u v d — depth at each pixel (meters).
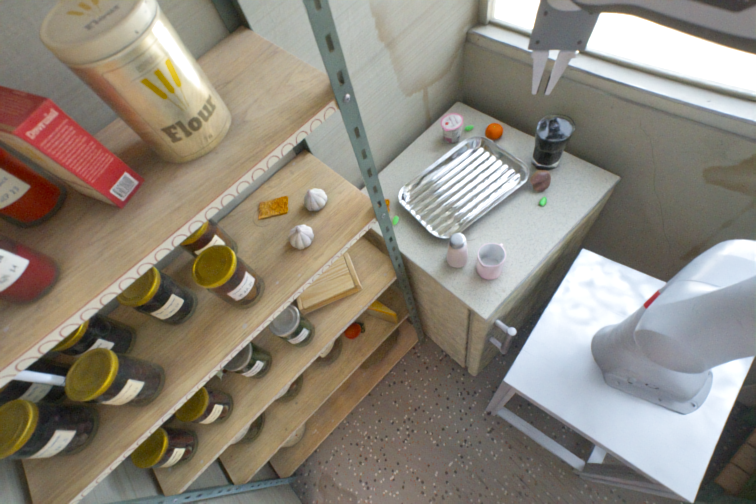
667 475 0.803
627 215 1.165
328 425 1.601
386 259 1.110
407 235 1.072
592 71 0.944
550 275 1.245
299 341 0.997
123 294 0.701
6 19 0.511
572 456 1.344
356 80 0.951
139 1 0.416
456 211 1.066
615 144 1.024
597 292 0.991
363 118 1.048
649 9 0.375
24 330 0.471
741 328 0.527
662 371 0.793
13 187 0.509
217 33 0.674
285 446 1.550
